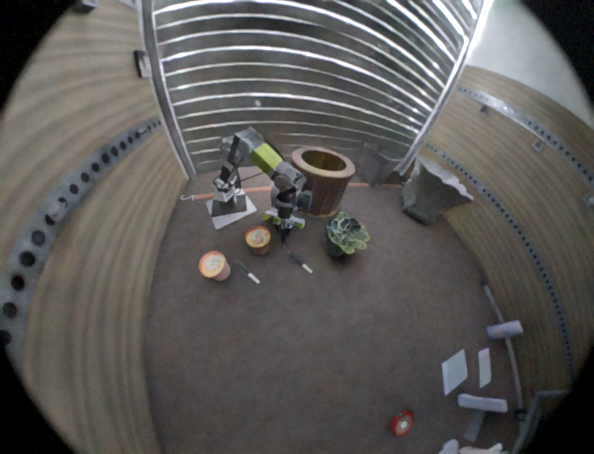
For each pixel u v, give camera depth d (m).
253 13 0.201
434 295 0.458
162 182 0.483
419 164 0.641
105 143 0.168
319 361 0.310
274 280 0.455
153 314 0.298
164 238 0.477
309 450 0.124
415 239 0.662
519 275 0.284
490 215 0.501
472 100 0.380
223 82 0.429
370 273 0.509
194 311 0.344
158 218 0.453
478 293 0.458
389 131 0.849
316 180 0.488
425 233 0.707
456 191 0.481
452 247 0.669
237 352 0.299
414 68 0.432
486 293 0.450
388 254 0.577
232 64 0.375
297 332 0.360
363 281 0.486
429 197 0.629
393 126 0.814
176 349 0.258
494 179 0.435
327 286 0.463
